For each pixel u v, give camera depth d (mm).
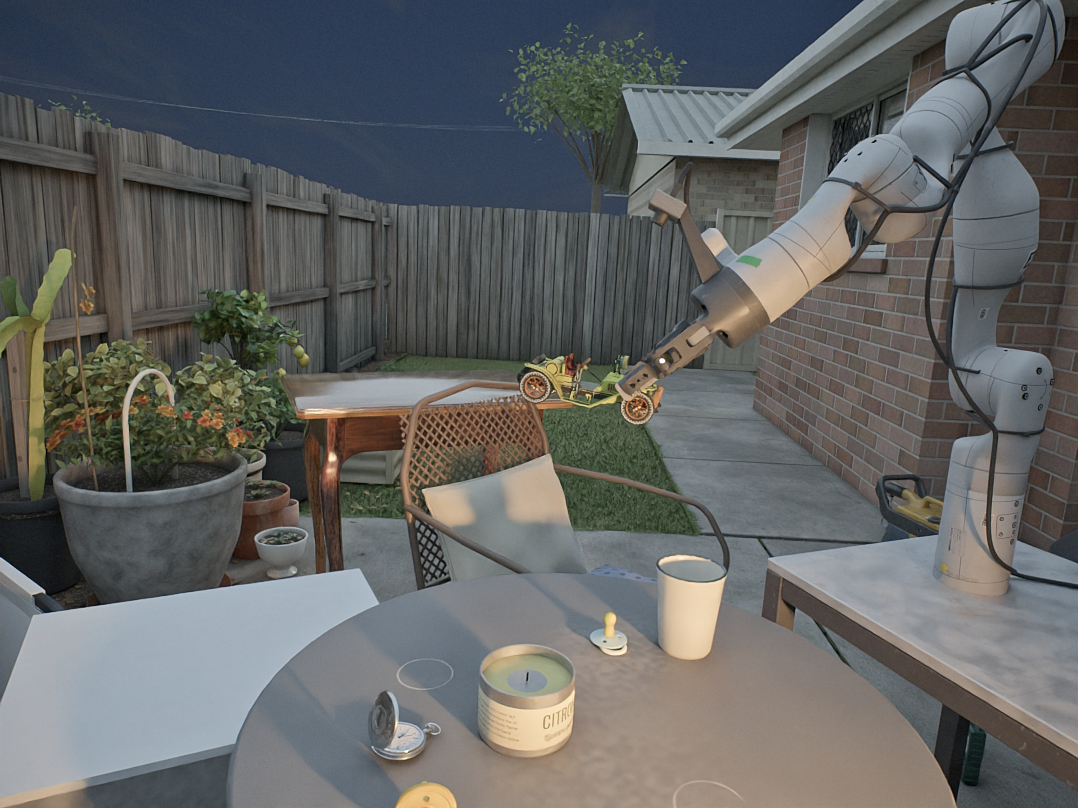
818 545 3098
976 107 765
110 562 2082
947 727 1311
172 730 790
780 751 691
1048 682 795
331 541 1858
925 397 3217
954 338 994
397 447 1882
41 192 2633
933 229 3227
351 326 6660
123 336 3000
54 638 956
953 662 826
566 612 938
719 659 845
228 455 2463
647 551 2944
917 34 3179
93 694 845
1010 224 894
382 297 7349
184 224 3629
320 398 1852
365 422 1836
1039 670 819
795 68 4314
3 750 749
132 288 3218
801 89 4548
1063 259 3067
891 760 687
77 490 2036
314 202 5382
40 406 2341
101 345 2607
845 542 3183
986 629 906
